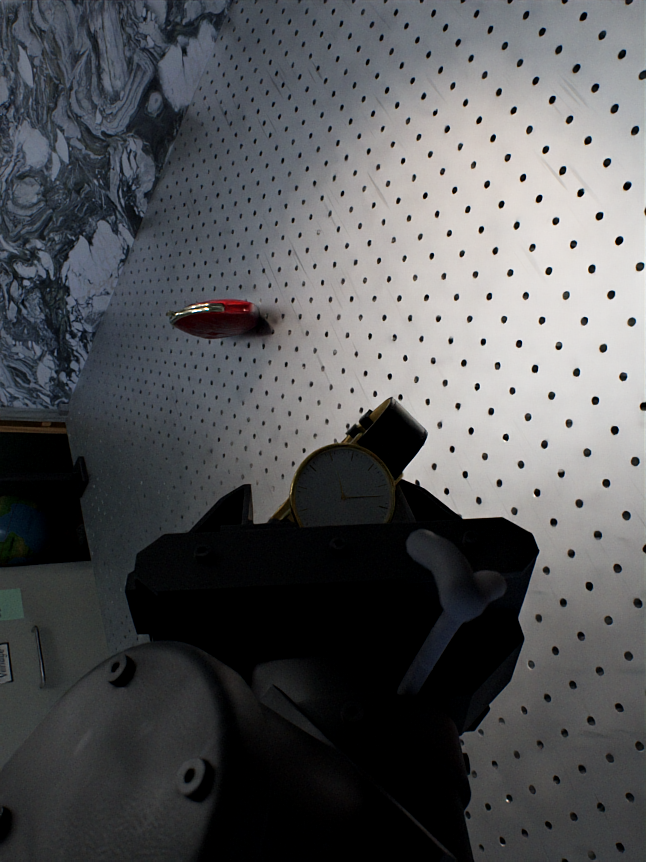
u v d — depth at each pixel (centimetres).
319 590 20.5
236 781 10.5
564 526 49.5
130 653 13.6
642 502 44.9
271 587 18.8
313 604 20.3
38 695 150.9
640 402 45.1
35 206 107.6
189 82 99.7
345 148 71.4
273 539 20.0
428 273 61.3
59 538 244.1
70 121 98.5
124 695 13.0
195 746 11.2
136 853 10.5
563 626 49.4
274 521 21.1
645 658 44.4
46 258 116.1
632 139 45.9
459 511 57.6
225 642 21.1
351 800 13.4
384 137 66.5
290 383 78.6
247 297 87.0
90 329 132.6
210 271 95.4
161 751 11.5
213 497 93.0
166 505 105.3
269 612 21.0
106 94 97.1
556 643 49.8
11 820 12.6
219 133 94.4
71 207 109.8
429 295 61.1
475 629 21.5
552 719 49.8
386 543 19.9
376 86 67.6
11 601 160.4
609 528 46.7
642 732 44.4
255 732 11.5
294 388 78.0
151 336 111.7
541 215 51.7
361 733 17.0
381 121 66.9
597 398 48.3
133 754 11.9
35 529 208.7
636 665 44.8
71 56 91.3
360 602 20.4
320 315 74.3
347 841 12.6
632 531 45.4
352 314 69.8
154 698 12.4
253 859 10.4
